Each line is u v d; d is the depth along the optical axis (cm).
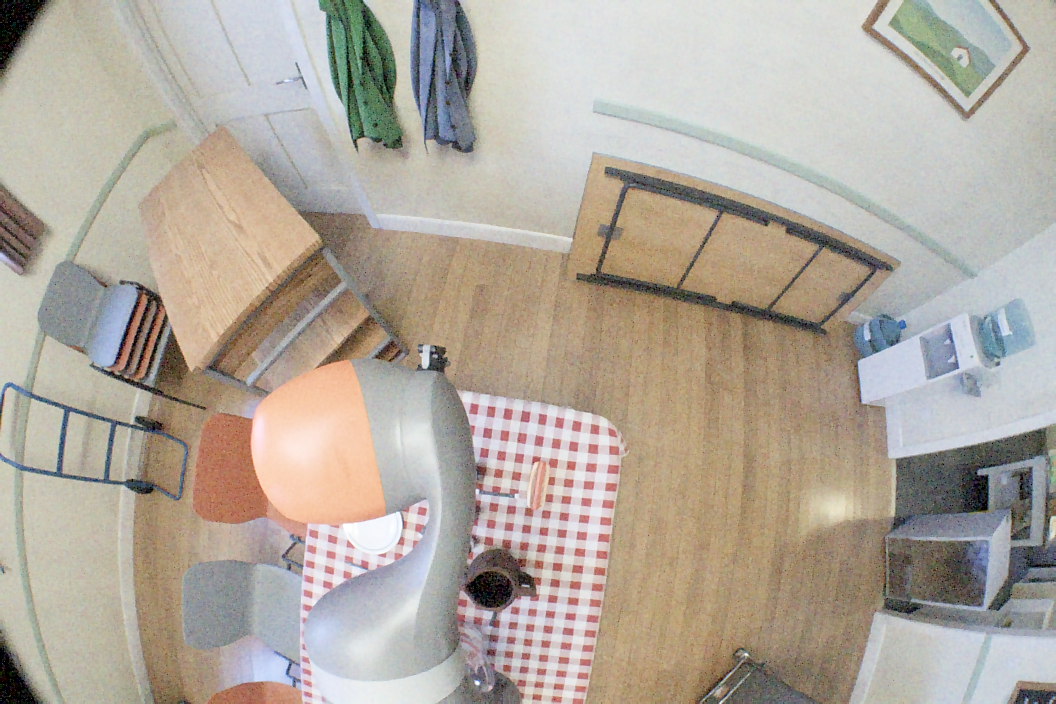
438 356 50.7
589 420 96.7
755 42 72.3
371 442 21.5
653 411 175.4
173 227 74.6
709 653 137.8
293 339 95.0
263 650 111.2
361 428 21.3
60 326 63.0
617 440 96.4
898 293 166.4
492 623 77.5
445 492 22.8
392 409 22.9
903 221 114.3
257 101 106.3
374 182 156.1
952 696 53.1
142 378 105.8
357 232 189.8
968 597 84.6
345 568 77.4
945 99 55.5
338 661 16.8
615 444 95.8
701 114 103.9
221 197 79.5
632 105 106.5
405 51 89.8
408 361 170.0
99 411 98.1
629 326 188.3
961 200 87.8
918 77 55.4
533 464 92.4
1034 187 53.0
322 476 19.6
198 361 64.5
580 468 93.1
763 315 192.6
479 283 186.9
